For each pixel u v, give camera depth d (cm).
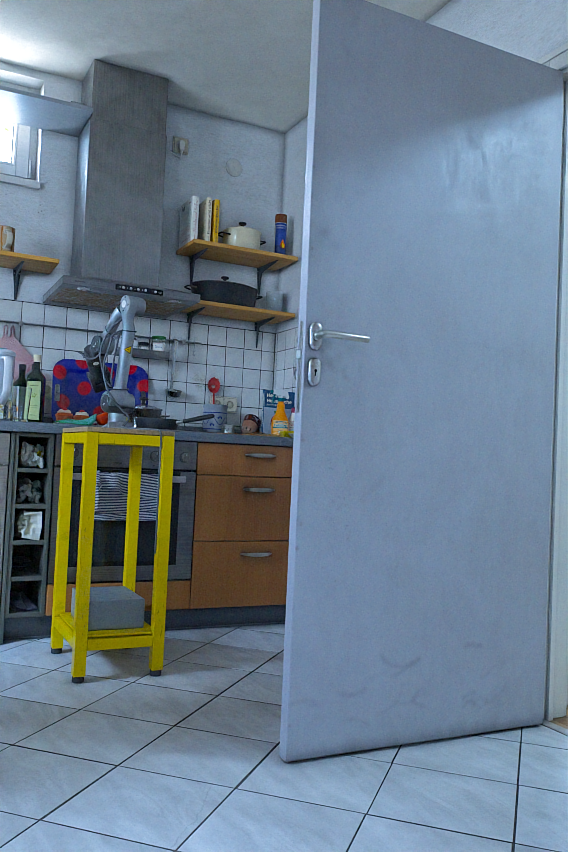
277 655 297.7
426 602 210.3
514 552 224.6
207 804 167.6
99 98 347.4
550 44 244.1
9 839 148.8
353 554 200.2
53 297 347.0
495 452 222.0
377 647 203.1
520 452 226.2
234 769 187.0
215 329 397.4
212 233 377.9
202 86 368.7
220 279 399.7
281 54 336.2
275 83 362.5
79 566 251.1
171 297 335.5
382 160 206.2
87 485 252.5
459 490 216.0
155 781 178.1
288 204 409.1
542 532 229.6
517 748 209.9
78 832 152.8
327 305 198.0
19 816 158.3
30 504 300.6
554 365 239.0
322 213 197.7
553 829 163.3
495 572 221.3
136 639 259.2
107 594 273.6
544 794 180.8
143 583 319.6
